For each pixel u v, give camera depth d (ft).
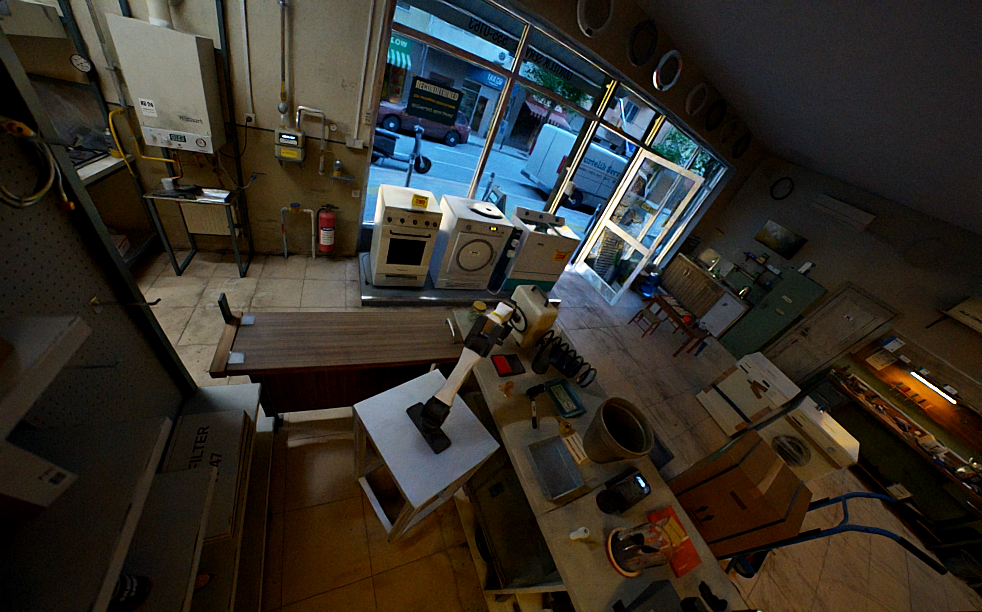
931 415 8.987
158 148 5.635
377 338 3.863
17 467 0.980
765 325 13.739
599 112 9.957
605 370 10.003
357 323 3.930
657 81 8.761
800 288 12.328
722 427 9.530
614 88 9.345
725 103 10.370
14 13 3.093
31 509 1.050
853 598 5.739
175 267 6.467
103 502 1.221
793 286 12.595
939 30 3.314
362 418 2.992
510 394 3.833
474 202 9.481
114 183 5.666
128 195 5.948
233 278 7.313
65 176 1.600
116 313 2.250
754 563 4.684
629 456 2.945
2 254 1.328
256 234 8.042
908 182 7.947
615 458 3.126
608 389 9.270
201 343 5.607
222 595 2.234
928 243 9.168
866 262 10.903
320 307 7.755
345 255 9.842
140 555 1.654
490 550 3.767
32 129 1.382
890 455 9.970
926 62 3.903
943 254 8.773
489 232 8.774
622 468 3.497
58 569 0.995
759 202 14.882
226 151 6.298
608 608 2.207
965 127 4.598
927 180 7.150
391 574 3.958
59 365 0.933
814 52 5.288
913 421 9.426
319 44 5.615
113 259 2.082
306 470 4.676
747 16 5.394
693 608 1.991
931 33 3.424
